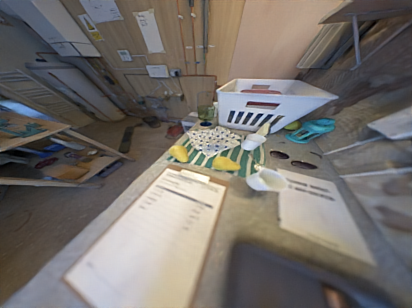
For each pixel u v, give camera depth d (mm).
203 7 707
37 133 576
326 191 252
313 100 275
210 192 256
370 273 157
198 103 1512
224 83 1137
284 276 154
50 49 1415
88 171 947
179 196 249
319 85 553
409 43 273
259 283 150
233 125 486
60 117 1788
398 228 186
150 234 194
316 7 598
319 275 135
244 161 341
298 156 357
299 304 136
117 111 2148
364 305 134
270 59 859
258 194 255
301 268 140
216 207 229
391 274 156
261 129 399
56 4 889
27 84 1407
